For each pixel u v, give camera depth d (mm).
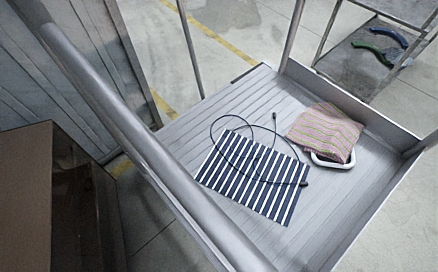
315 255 579
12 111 1091
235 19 2775
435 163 1795
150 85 2246
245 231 611
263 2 2954
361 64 2074
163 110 2088
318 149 695
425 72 2290
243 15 2815
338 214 630
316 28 2670
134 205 1657
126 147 557
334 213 630
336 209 636
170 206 647
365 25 2360
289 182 669
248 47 2512
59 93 1180
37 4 278
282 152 729
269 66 926
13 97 1052
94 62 1205
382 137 740
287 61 852
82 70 250
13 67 985
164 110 2088
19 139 998
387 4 1484
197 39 2592
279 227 615
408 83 2220
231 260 159
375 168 697
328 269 510
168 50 2503
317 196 655
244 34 2627
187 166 708
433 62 2358
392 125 690
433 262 1456
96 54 1185
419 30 1362
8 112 1083
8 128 1128
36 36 855
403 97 2134
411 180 1727
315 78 802
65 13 986
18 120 1135
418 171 1763
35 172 918
